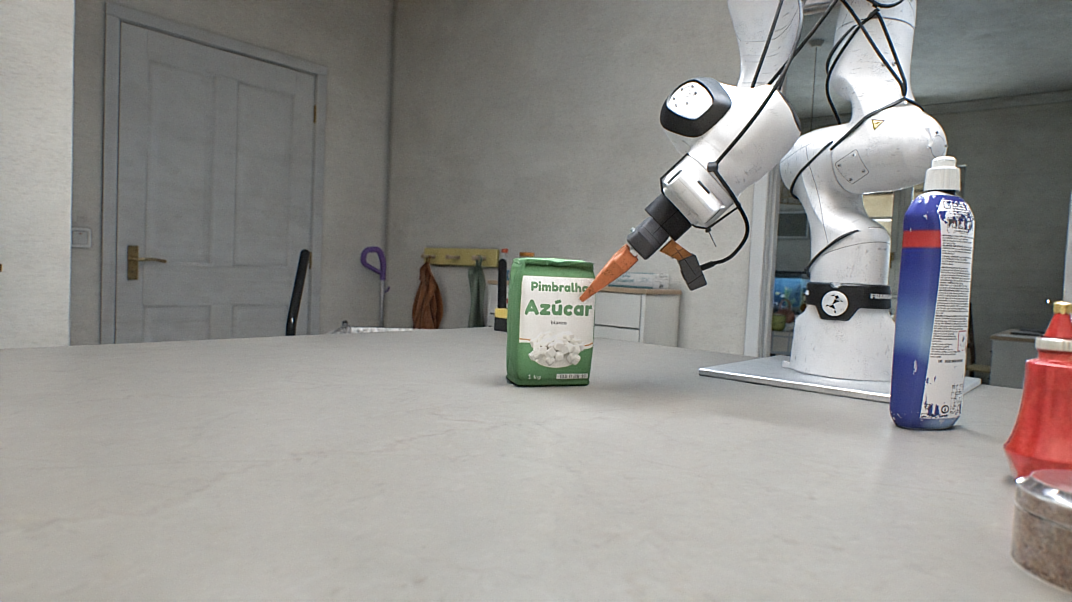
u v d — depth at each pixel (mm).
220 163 3227
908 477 530
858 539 396
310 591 304
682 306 2737
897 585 337
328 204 3681
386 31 3896
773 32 938
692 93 871
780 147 818
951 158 712
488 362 1072
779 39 942
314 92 3583
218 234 3241
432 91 3712
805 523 418
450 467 501
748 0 926
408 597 302
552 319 865
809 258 6817
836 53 1034
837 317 1001
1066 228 5498
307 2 3512
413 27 3813
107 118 2842
